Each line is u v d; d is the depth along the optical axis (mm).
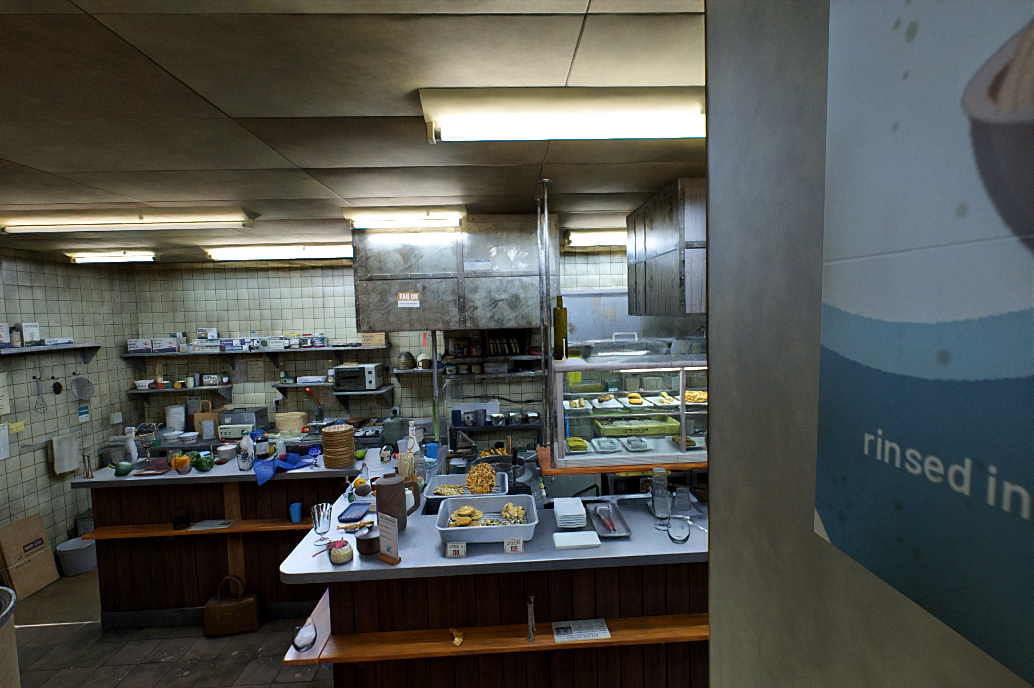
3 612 1563
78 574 3485
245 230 2932
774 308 280
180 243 3342
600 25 929
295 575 1632
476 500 2049
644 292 2557
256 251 3546
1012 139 146
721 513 358
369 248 2658
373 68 1066
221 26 898
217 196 2117
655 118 1280
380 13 877
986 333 155
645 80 1158
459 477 2462
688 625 1777
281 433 4095
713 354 363
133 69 1039
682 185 2034
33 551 3293
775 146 274
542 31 944
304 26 905
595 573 1821
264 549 2860
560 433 2092
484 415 3825
